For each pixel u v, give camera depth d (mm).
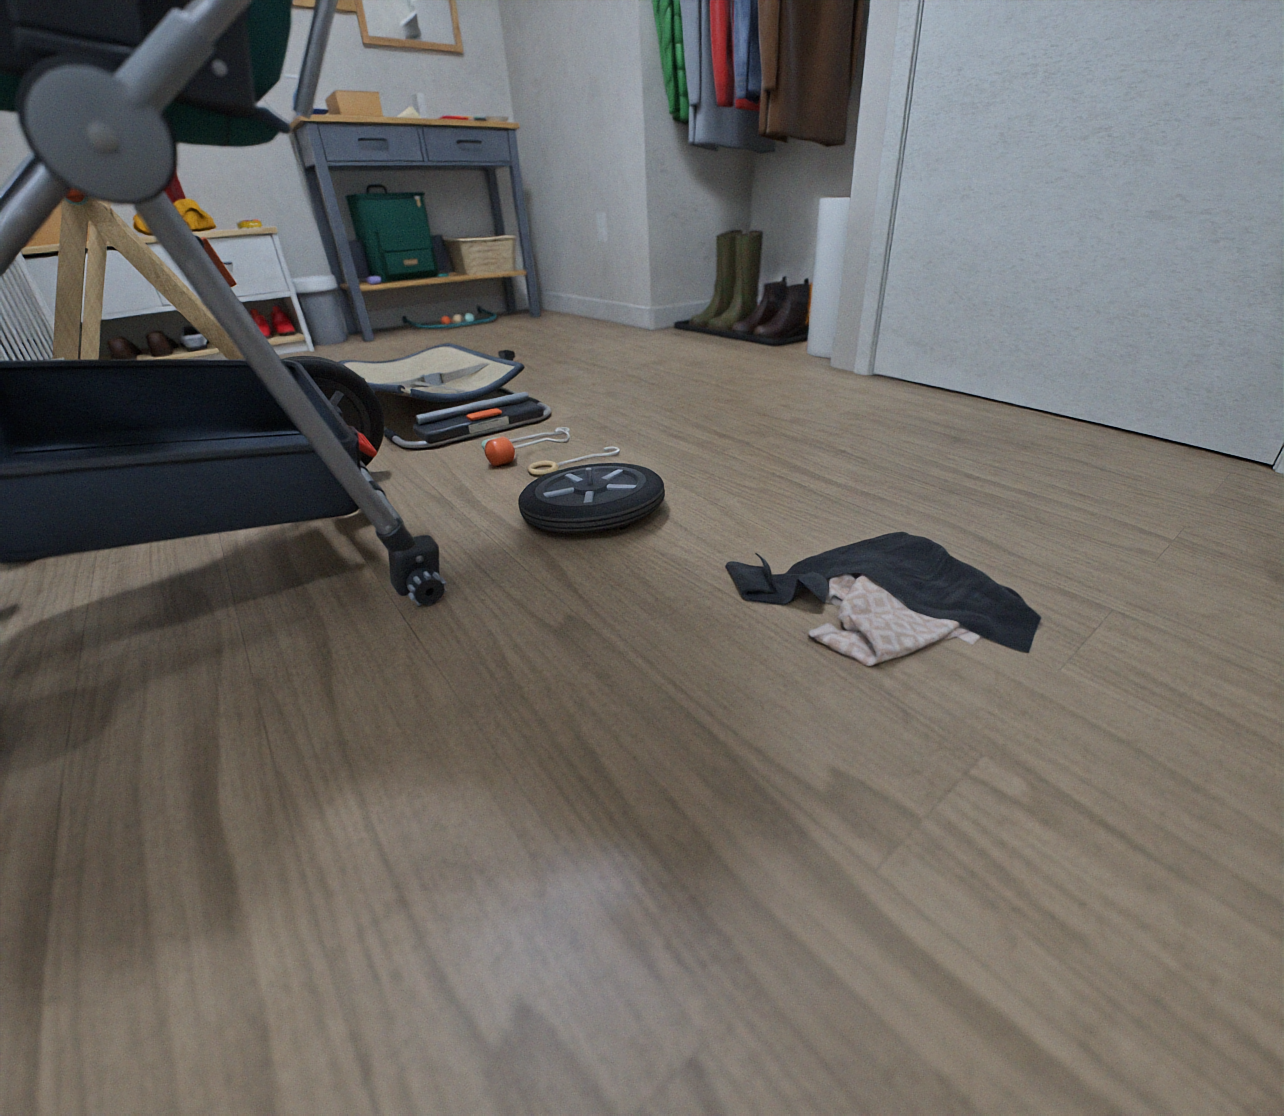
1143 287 1184
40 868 447
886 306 1655
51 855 457
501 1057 347
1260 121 954
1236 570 805
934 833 474
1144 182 1116
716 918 420
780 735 568
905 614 722
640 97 2073
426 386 1482
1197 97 1006
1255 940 388
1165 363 1203
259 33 455
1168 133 1058
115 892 432
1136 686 612
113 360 710
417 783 525
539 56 2422
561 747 560
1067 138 1185
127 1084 327
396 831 483
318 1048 349
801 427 1359
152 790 516
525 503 920
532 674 649
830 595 753
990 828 476
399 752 556
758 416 1436
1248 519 938
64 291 910
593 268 2693
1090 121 1144
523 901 432
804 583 730
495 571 837
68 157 352
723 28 1784
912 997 372
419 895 436
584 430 1368
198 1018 361
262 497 654
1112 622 709
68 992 369
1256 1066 326
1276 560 826
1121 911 412
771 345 2166
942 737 561
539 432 1362
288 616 750
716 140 2078
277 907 426
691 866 455
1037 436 1292
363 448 932
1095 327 1280
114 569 862
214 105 448
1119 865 443
